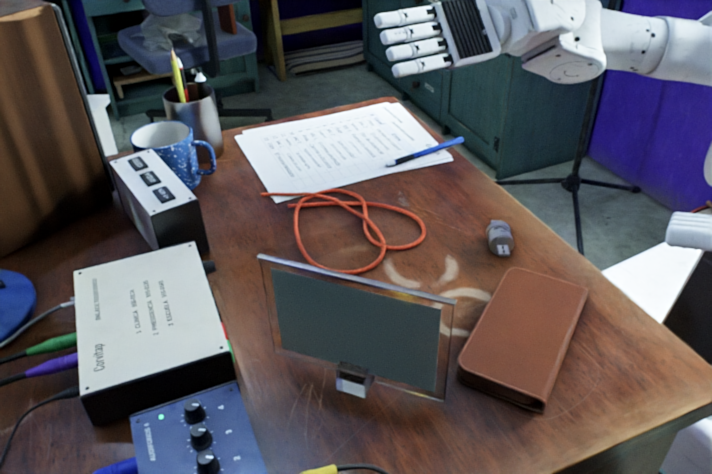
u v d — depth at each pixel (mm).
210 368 557
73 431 546
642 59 857
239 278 707
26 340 638
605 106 2232
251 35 2260
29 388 586
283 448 525
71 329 649
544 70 854
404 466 507
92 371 542
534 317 612
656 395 557
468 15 746
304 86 3013
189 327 582
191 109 868
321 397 567
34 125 717
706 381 567
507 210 799
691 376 573
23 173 728
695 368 580
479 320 611
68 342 600
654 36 843
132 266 659
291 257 735
